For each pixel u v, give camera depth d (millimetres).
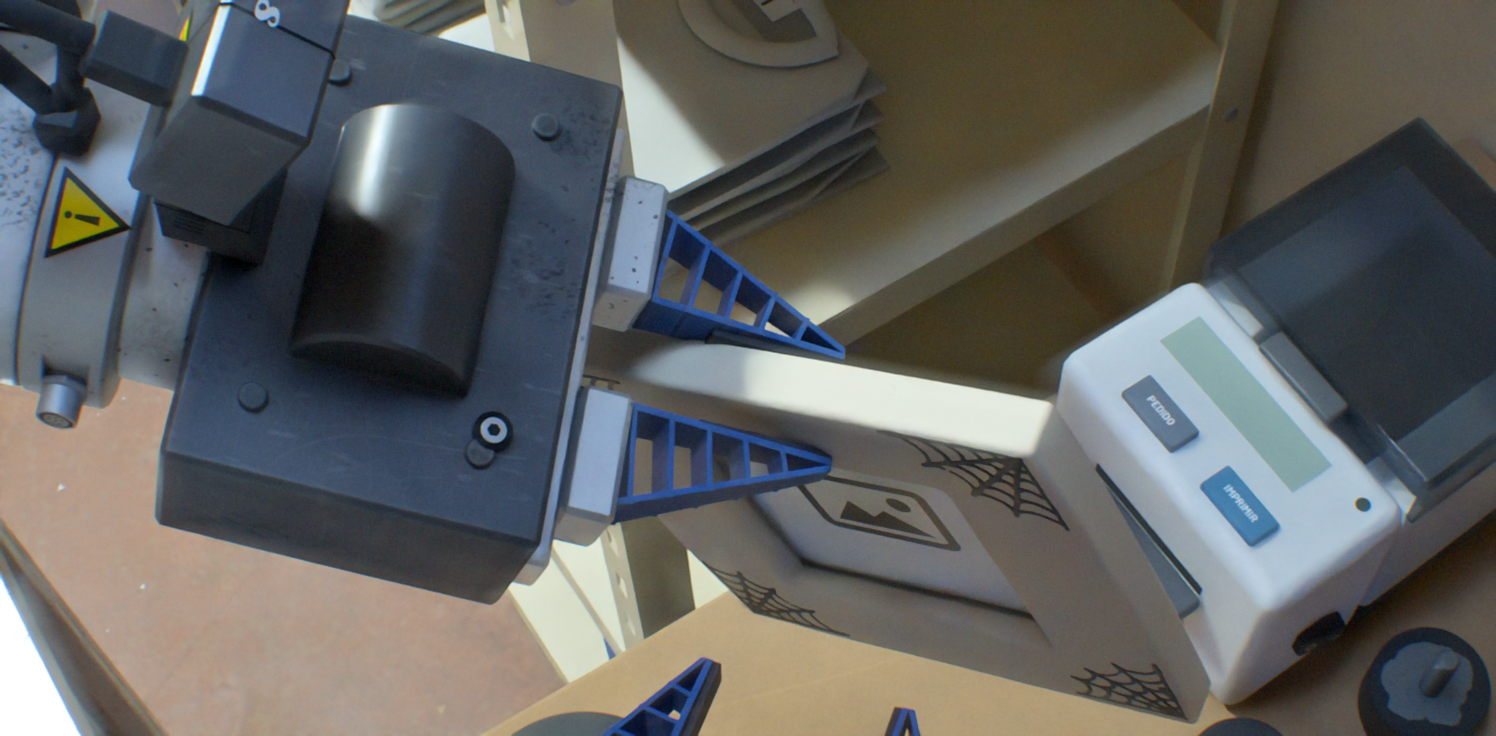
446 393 397
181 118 321
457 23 1038
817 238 952
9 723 752
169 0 1752
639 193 445
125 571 1738
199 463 376
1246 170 1095
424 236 390
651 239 441
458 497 390
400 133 398
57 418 391
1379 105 948
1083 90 998
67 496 1783
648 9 948
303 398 387
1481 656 744
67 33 323
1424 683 711
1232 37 946
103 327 381
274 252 396
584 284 417
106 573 1737
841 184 962
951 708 744
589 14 664
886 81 1005
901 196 964
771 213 943
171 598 1722
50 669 768
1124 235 1268
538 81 431
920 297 964
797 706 747
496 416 397
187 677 1679
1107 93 996
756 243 952
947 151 979
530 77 431
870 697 748
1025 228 974
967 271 973
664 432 433
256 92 321
